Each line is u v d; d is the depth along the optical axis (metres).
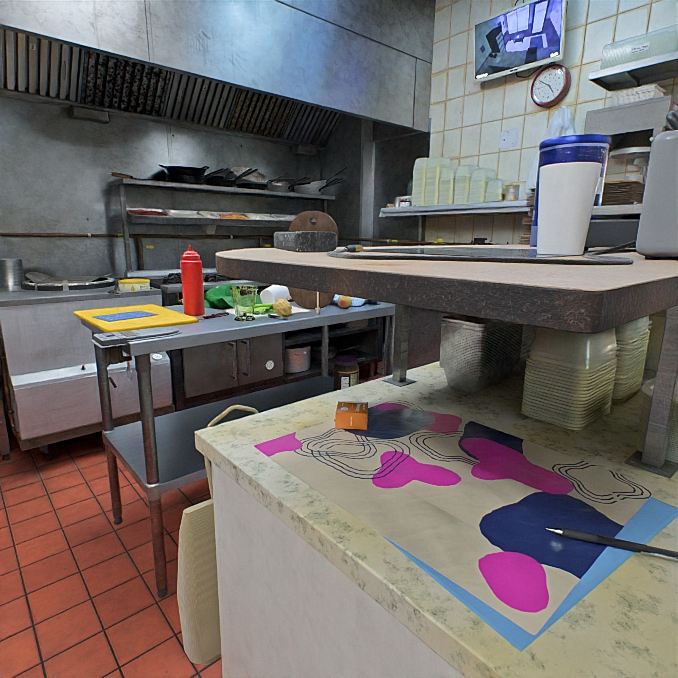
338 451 0.731
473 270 0.369
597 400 0.854
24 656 1.313
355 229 3.972
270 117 3.567
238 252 0.685
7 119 2.679
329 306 1.961
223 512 0.803
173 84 2.994
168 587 1.564
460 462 0.697
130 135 3.120
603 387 0.868
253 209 3.835
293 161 4.013
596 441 0.779
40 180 2.832
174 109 3.141
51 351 2.273
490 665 0.373
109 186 3.089
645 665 0.375
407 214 3.269
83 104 2.825
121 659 1.303
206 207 3.561
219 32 2.255
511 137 2.913
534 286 0.266
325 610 0.590
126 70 2.790
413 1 3.061
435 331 2.981
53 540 1.799
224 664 0.902
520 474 0.664
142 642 1.356
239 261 0.526
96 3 1.906
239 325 1.536
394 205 3.417
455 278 0.306
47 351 2.261
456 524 0.548
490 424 0.844
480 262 0.482
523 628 0.406
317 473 0.663
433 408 0.917
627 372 0.944
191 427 1.856
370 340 3.918
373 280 0.364
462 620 0.415
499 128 2.973
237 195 3.716
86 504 2.036
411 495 0.608
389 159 3.711
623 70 2.171
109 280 2.700
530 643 0.392
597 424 0.850
